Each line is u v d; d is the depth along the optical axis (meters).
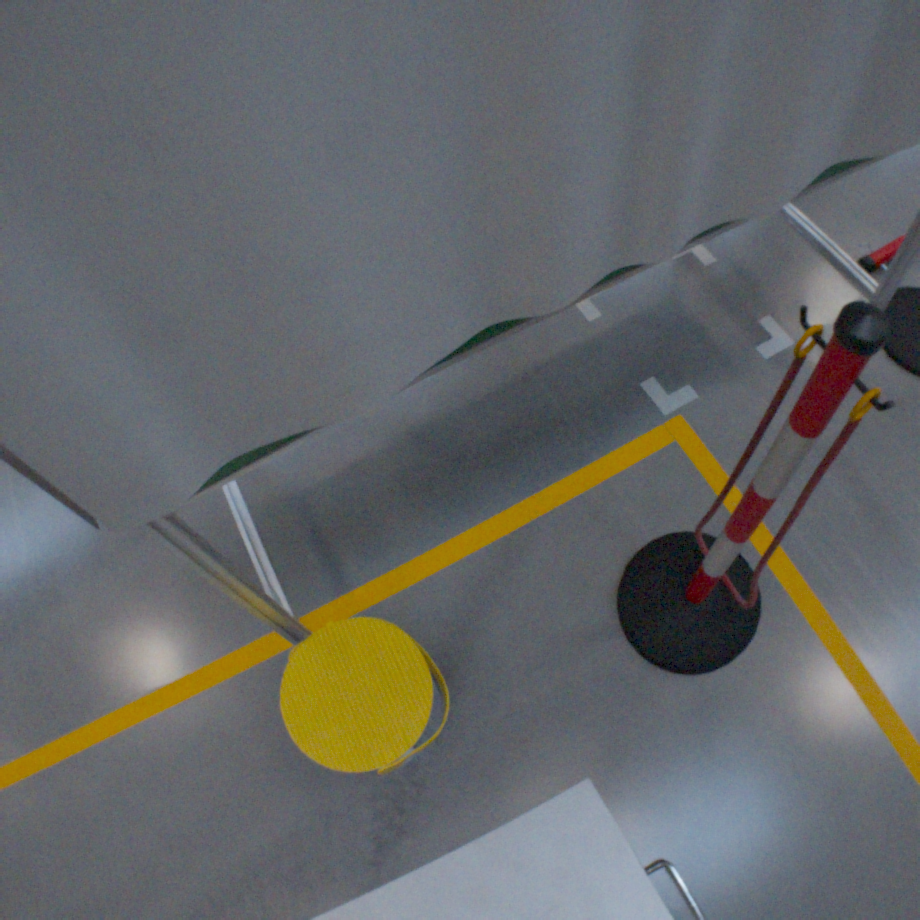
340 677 1.159
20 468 0.592
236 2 0.357
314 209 0.509
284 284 0.555
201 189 0.453
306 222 0.514
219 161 0.439
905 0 0.633
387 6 0.411
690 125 0.622
